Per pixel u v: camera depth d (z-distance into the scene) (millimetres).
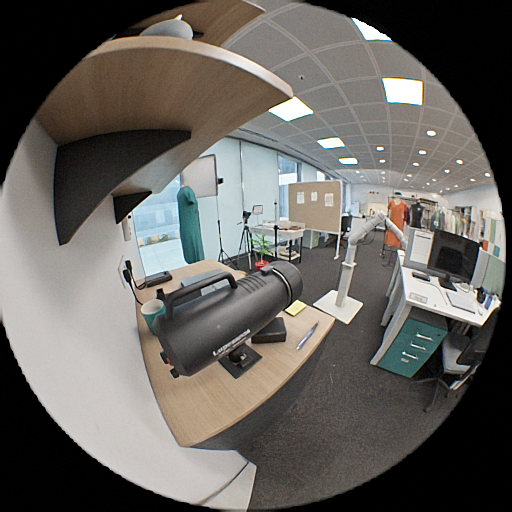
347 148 2840
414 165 2219
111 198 451
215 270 792
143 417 99
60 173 63
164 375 258
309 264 3079
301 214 3794
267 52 539
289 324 437
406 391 403
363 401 547
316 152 3574
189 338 180
